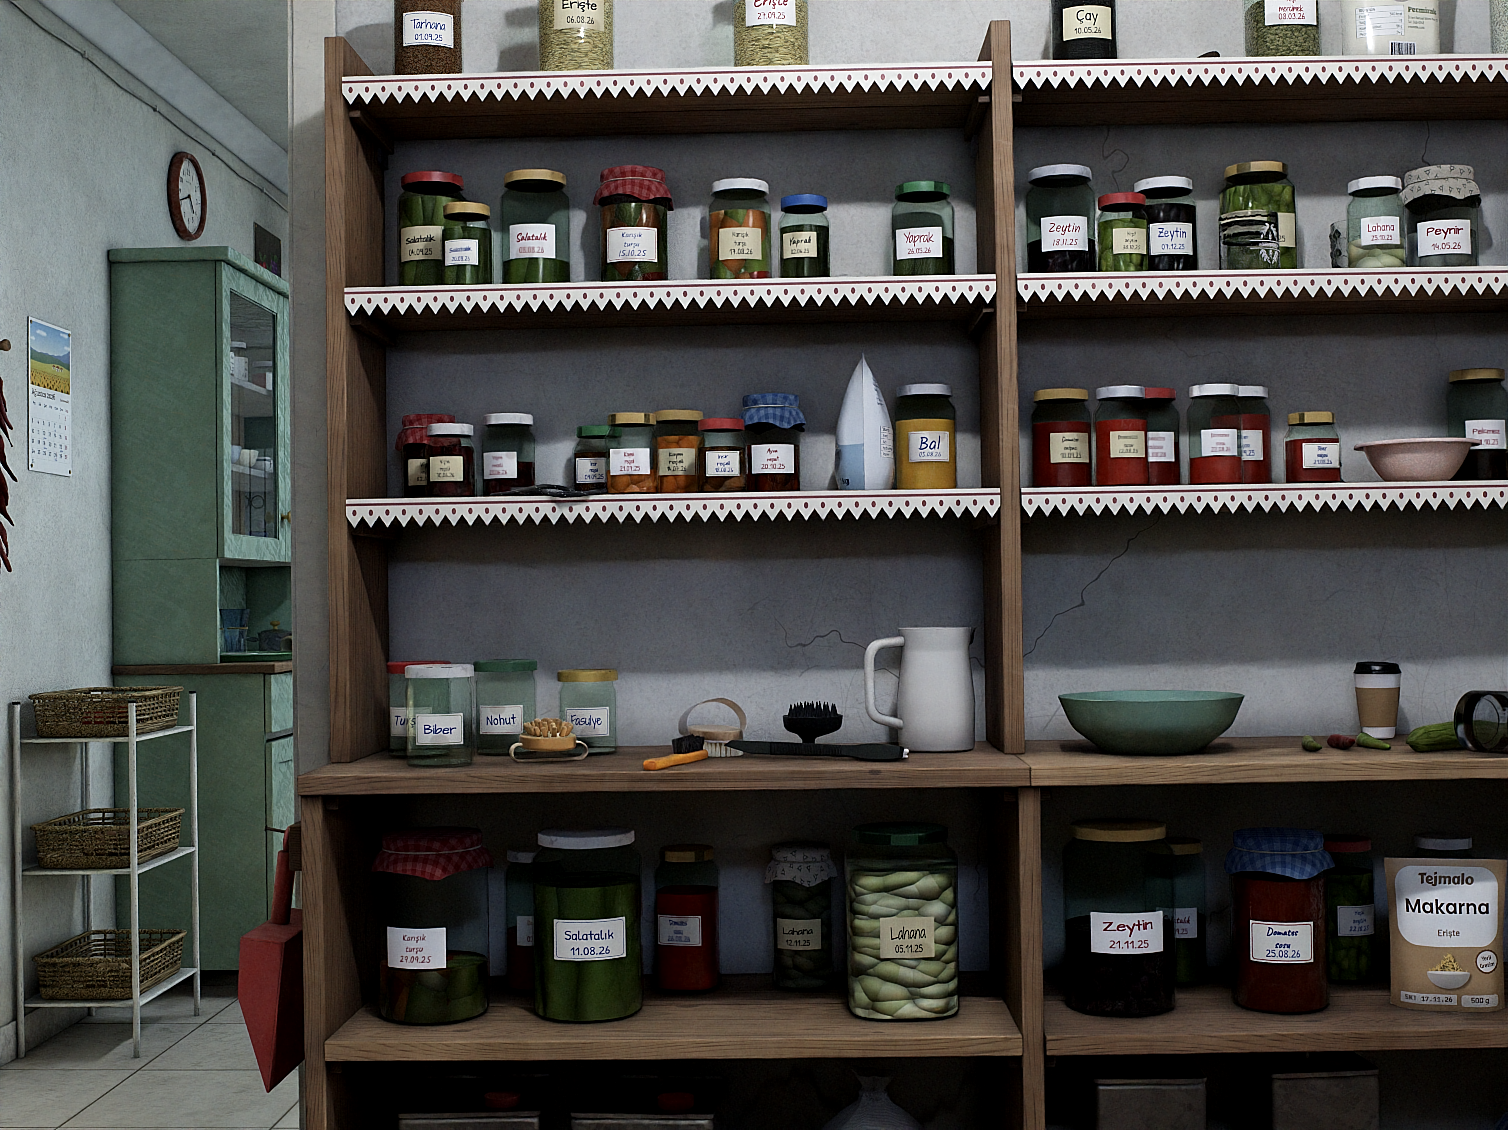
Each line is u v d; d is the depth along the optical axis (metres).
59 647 4.231
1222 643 2.604
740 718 2.481
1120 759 2.272
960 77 2.376
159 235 4.945
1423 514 2.601
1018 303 2.401
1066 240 2.496
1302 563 2.604
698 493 2.376
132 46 4.651
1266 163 2.497
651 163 2.639
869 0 2.636
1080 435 2.508
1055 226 2.499
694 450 2.533
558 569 2.630
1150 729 2.281
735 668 2.621
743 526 2.625
